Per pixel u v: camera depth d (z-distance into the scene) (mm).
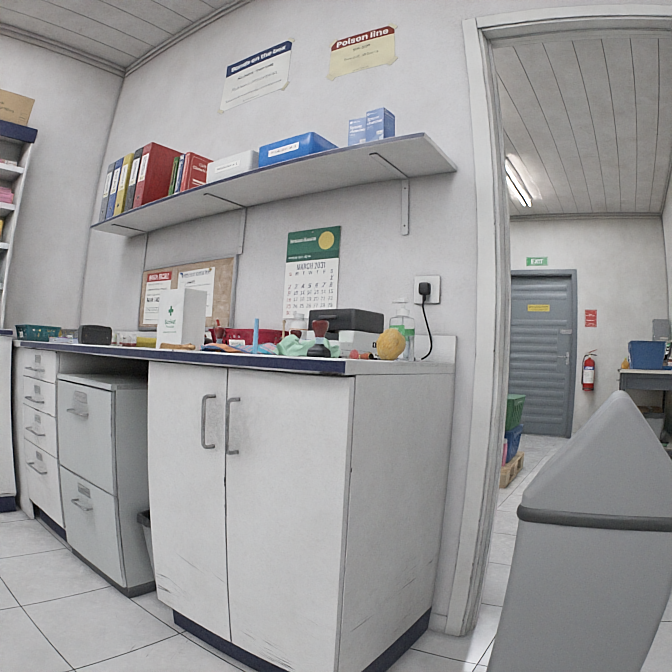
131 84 2639
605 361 5187
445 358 1375
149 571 1452
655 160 3458
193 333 1501
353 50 1634
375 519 988
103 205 2122
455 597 1298
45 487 1704
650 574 661
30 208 2299
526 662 771
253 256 1841
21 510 1929
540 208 5465
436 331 1414
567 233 5510
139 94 2544
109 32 2222
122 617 1225
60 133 2391
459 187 1389
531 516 809
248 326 1833
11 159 2120
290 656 933
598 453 756
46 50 2140
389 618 1082
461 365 1365
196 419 1119
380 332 1371
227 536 1050
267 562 979
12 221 2030
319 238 1663
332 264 1626
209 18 2215
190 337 1492
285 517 955
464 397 1354
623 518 709
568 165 4050
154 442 1216
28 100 1966
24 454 1864
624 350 5052
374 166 1410
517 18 1251
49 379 1662
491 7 1314
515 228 5909
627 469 721
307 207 1708
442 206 1419
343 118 1643
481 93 1335
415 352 1429
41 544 1614
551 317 5714
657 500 679
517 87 2856
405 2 1512
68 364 1678
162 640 1144
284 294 1735
